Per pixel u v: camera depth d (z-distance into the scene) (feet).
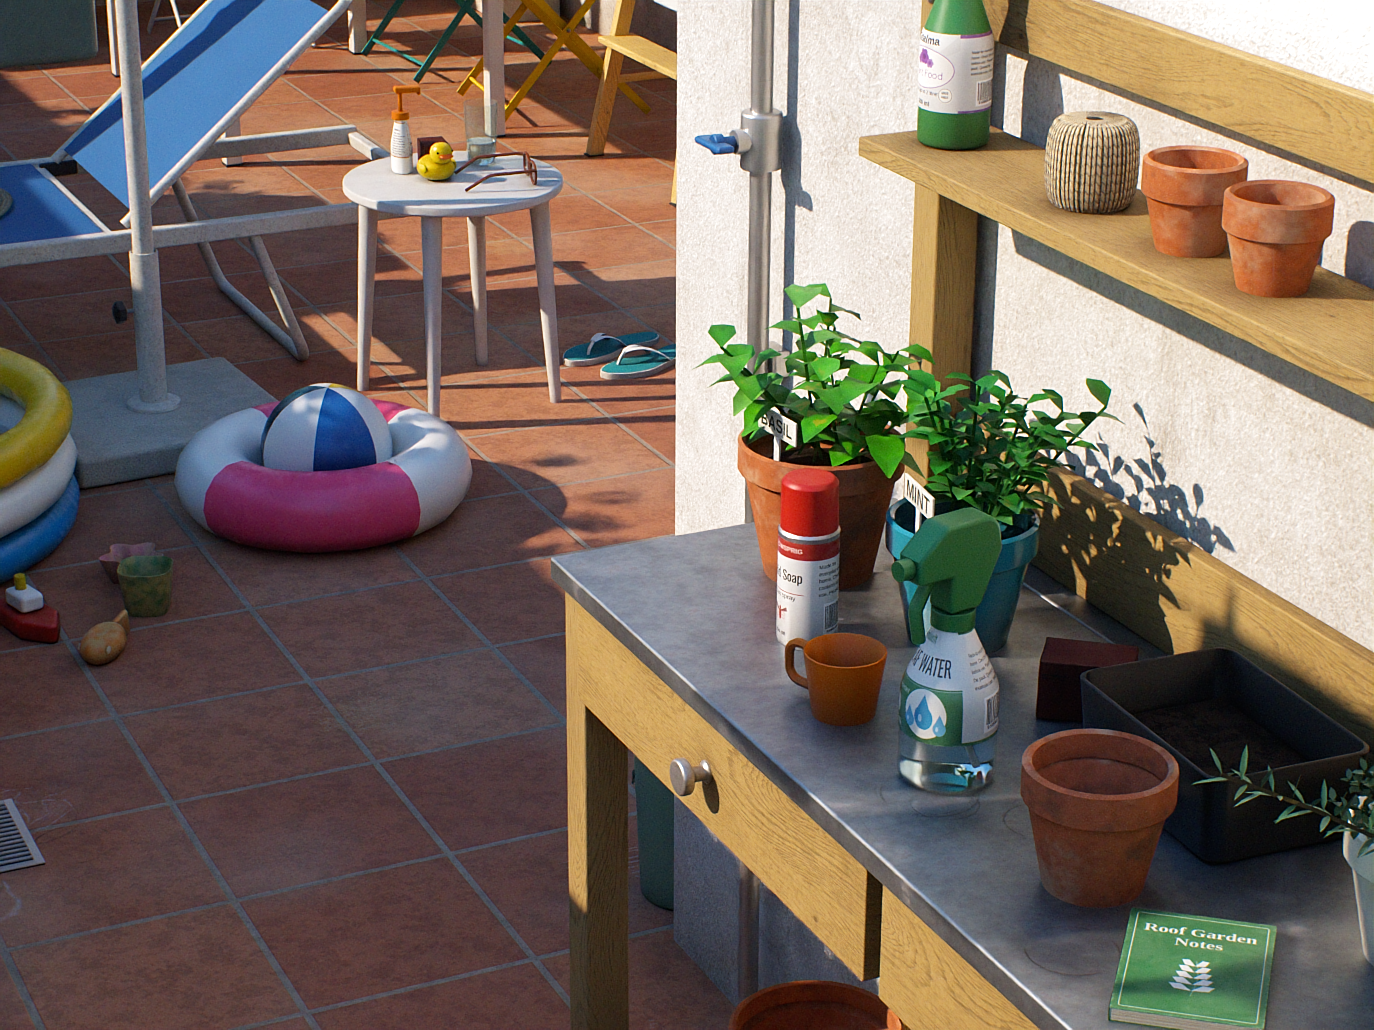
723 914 11.133
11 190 18.596
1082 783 6.610
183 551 15.531
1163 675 7.157
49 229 17.739
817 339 8.113
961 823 6.825
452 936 11.671
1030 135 8.140
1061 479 8.107
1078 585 8.113
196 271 20.479
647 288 20.151
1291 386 7.186
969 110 7.929
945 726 6.878
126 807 12.718
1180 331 7.601
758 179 9.535
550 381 17.795
